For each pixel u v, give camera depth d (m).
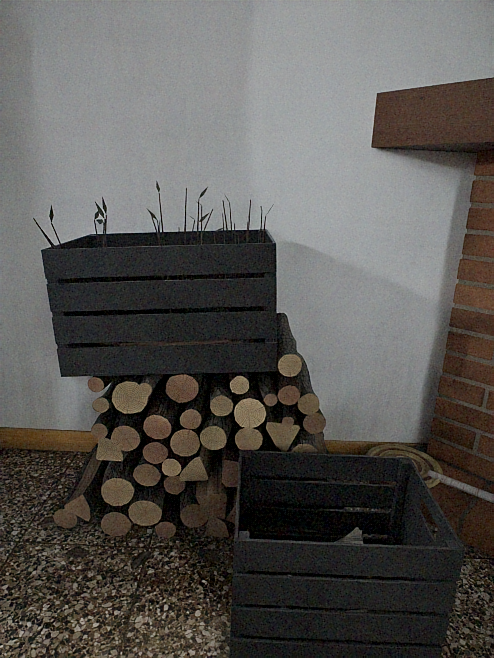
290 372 0.938
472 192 1.131
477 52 1.104
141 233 1.170
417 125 1.071
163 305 0.918
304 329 1.303
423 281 1.264
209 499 1.012
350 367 1.335
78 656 0.780
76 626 0.836
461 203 1.204
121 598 0.900
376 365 1.333
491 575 0.994
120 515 1.051
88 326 0.929
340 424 1.386
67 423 1.387
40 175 1.187
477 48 1.101
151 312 1.234
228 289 0.910
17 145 1.167
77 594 0.904
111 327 0.931
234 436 1.097
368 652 0.758
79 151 1.171
